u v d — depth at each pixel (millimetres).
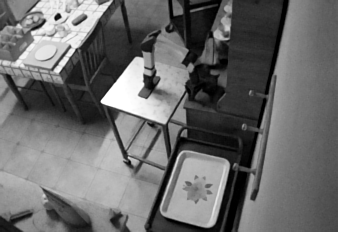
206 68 1664
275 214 458
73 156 2730
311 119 346
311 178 285
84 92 2912
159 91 1996
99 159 2693
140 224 2318
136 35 3685
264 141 983
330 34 314
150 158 2662
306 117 381
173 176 1738
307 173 308
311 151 312
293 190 363
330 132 252
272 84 1125
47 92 2959
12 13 3999
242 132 1883
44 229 1415
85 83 2588
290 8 987
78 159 2707
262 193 753
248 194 1425
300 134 401
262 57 1386
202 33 3309
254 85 1542
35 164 2705
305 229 258
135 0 4169
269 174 693
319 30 386
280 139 626
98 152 2737
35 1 4331
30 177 2627
